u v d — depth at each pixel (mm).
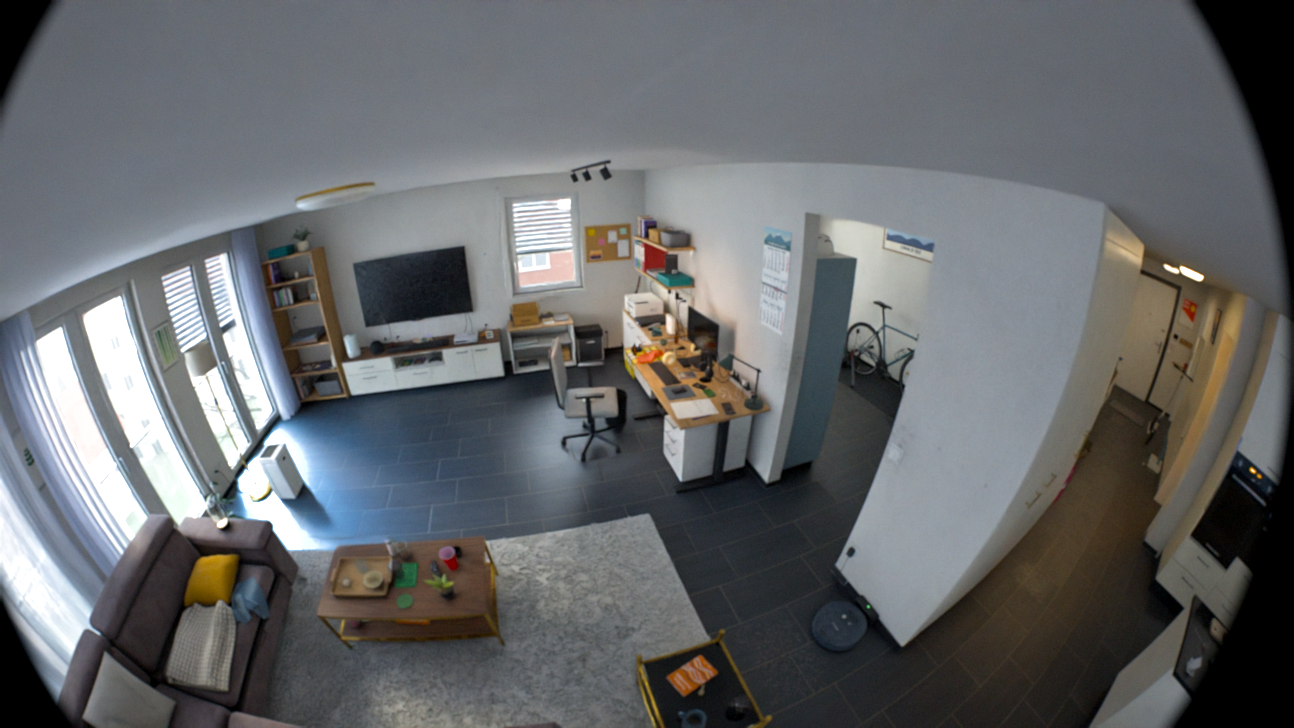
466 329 4958
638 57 382
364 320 4458
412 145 872
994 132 418
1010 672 1056
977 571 1404
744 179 2746
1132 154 187
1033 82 189
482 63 355
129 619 617
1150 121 98
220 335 2895
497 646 1806
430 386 4718
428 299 4610
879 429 3579
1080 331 754
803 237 2247
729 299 3279
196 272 2483
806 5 210
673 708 1253
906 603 1534
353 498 2840
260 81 213
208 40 110
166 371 1961
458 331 4938
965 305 1256
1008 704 881
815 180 2033
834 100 504
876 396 4160
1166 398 2337
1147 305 2726
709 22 271
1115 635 737
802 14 228
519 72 411
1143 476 1736
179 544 1286
